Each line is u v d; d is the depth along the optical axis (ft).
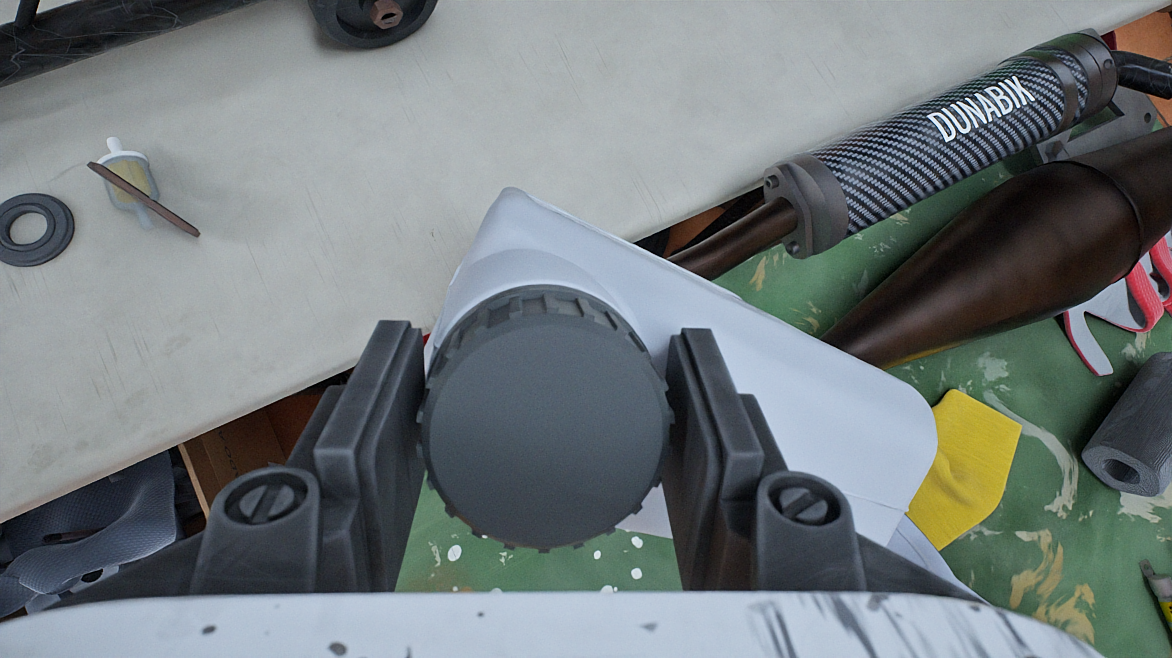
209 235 1.359
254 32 1.489
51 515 2.005
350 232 1.404
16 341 1.256
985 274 1.488
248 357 1.310
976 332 1.520
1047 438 1.736
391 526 0.342
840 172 1.325
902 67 1.731
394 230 1.419
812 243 1.379
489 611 0.178
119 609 0.173
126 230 1.338
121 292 1.306
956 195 1.889
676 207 1.539
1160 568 1.689
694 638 0.174
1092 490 1.717
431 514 1.468
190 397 1.275
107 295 1.301
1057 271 1.502
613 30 1.630
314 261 1.377
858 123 1.669
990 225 1.542
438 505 1.475
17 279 1.284
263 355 1.315
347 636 0.169
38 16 1.228
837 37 1.725
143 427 1.250
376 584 0.335
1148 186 1.596
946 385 1.732
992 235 1.524
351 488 0.303
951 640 0.180
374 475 0.305
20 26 1.216
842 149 1.358
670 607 0.183
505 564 1.464
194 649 0.164
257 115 1.440
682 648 0.172
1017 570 1.632
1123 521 1.707
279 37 1.495
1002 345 1.787
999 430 1.716
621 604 0.183
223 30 1.479
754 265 1.740
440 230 1.434
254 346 1.317
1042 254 1.496
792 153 1.619
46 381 1.246
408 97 1.503
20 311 1.270
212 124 1.420
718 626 0.178
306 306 1.351
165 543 1.987
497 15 1.592
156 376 1.276
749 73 1.656
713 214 4.343
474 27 1.575
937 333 1.483
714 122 1.605
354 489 0.303
